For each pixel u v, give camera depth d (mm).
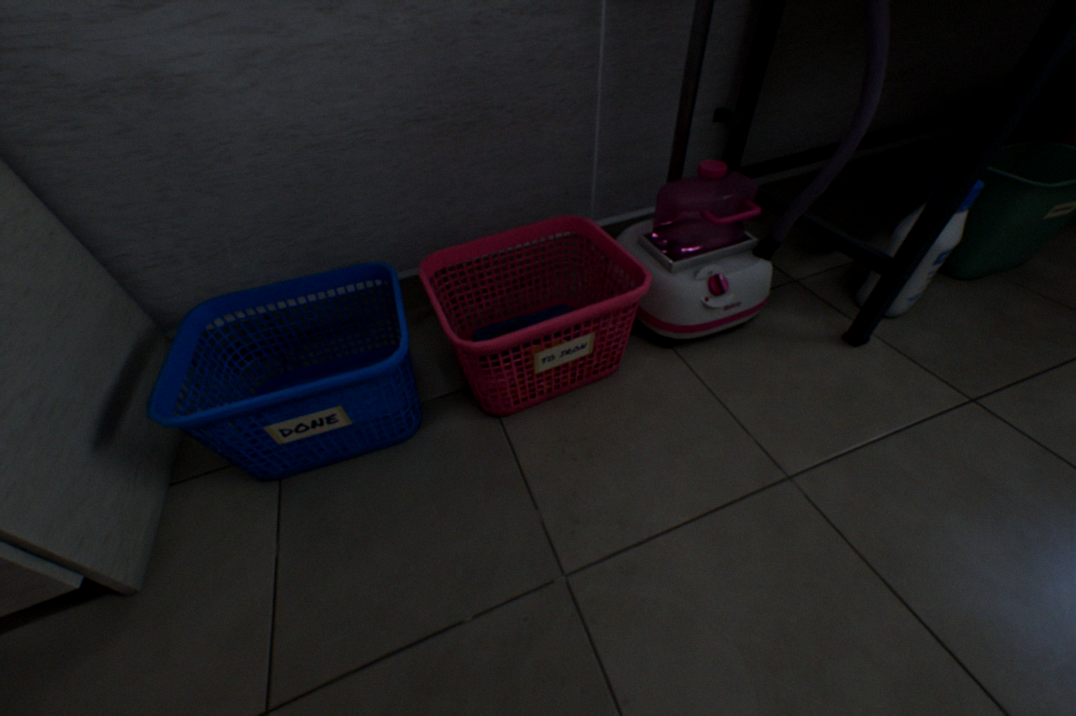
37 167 697
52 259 695
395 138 843
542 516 700
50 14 605
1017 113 607
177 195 779
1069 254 1079
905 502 679
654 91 969
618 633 580
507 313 1011
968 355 877
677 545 654
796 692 529
